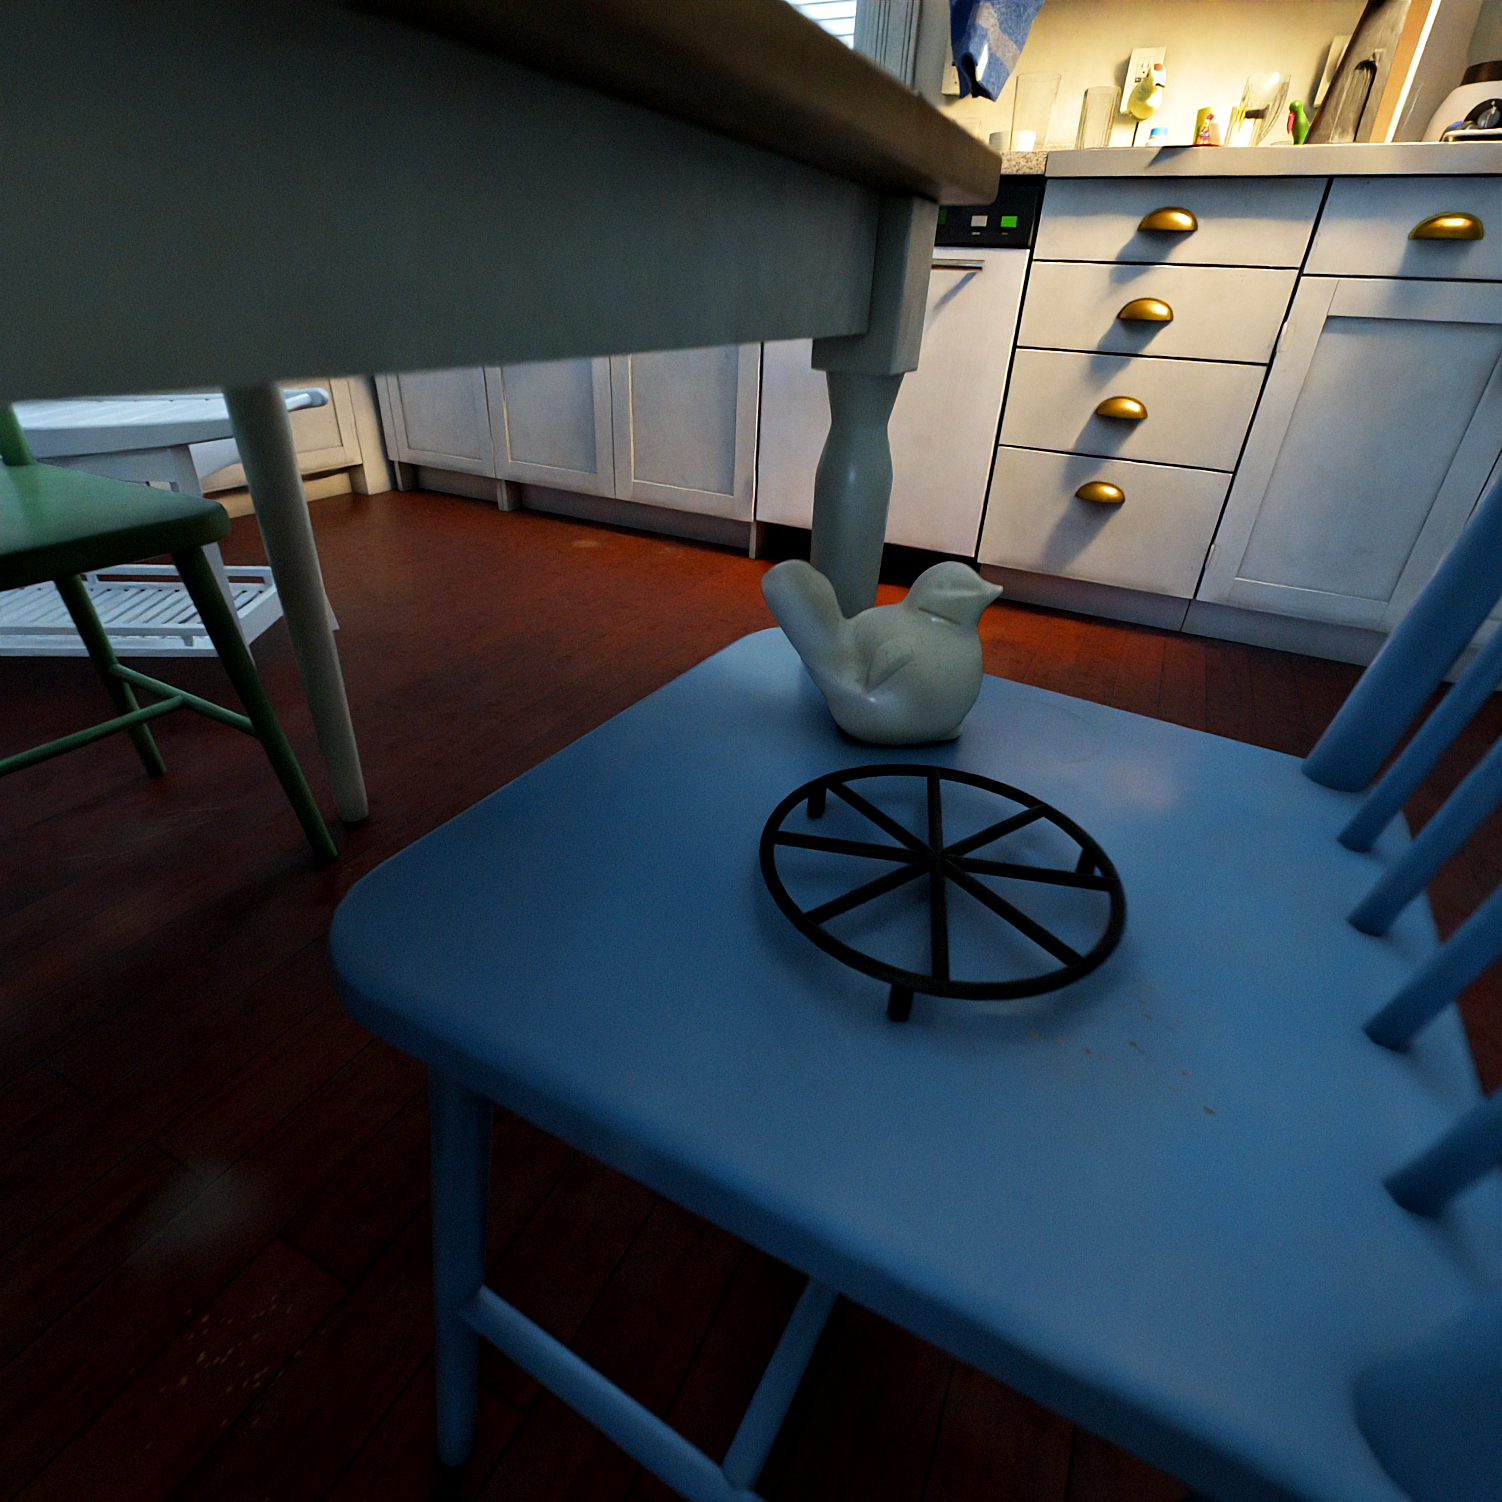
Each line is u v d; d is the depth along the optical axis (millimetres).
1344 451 1543
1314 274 1465
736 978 291
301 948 896
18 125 137
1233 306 1521
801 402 1972
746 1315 595
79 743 915
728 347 2004
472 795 1171
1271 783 425
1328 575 1637
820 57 275
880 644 413
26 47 136
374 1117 722
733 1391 554
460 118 213
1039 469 1792
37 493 827
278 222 179
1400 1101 257
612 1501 502
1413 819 1217
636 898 326
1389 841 383
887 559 2137
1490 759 285
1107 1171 232
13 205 139
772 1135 238
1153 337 1597
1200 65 1835
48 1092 730
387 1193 663
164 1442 518
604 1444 526
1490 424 1428
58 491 838
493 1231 640
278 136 174
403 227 206
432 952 296
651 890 331
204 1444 518
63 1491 496
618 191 275
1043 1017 281
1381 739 405
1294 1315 201
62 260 147
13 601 1483
